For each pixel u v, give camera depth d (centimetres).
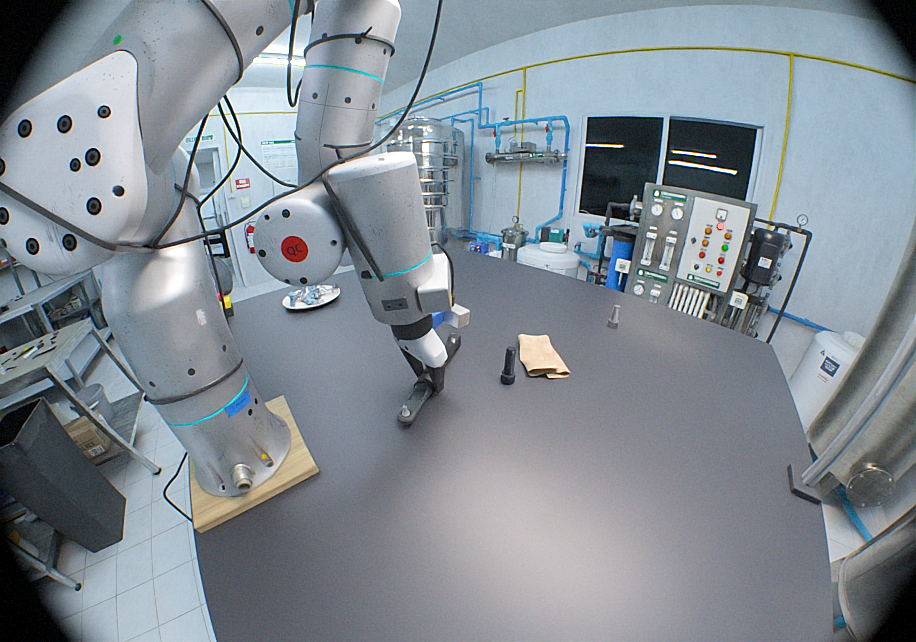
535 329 69.6
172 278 17.2
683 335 67.6
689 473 30.1
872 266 75.5
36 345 45.8
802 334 123.4
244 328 65.6
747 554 17.8
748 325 114.5
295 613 15.7
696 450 33.5
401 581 20.6
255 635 12.6
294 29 12.9
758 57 85.0
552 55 183.9
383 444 36.8
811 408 84.0
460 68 252.5
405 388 48.3
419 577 21.1
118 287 13.8
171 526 64.5
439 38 200.8
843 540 38.7
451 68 260.3
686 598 16.1
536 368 50.9
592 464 33.8
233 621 12.9
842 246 89.6
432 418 42.1
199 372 20.2
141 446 92.2
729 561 18.0
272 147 290.9
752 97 101.1
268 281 356.0
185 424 19.8
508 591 20.0
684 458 32.6
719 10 84.7
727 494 25.7
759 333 148.7
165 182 13.3
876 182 59.9
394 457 34.9
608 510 27.4
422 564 22.4
